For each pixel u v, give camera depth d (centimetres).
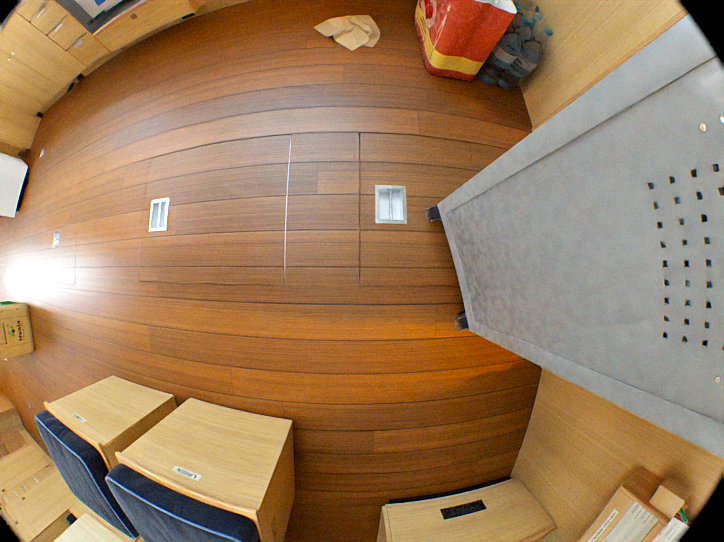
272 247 64.5
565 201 19.9
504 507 46.5
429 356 64.5
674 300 8.0
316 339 64.5
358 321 64.5
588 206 16.8
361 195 64.5
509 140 64.5
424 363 64.5
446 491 64.2
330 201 64.5
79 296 64.5
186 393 64.5
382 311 64.5
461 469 64.5
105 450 29.2
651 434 17.0
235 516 26.4
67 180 64.5
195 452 40.3
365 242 64.5
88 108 64.5
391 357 64.5
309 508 64.5
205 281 64.5
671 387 7.1
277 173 64.5
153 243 64.5
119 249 64.5
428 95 64.5
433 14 45.8
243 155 64.5
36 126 62.5
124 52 64.5
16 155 55.7
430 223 64.5
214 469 37.0
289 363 64.5
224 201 64.5
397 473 64.5
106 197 64.5
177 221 64.5
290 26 64.5
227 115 64.5
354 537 64.5
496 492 54.7
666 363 8.3
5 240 64.5
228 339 64.5
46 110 64.2
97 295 64.5
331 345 64.5
